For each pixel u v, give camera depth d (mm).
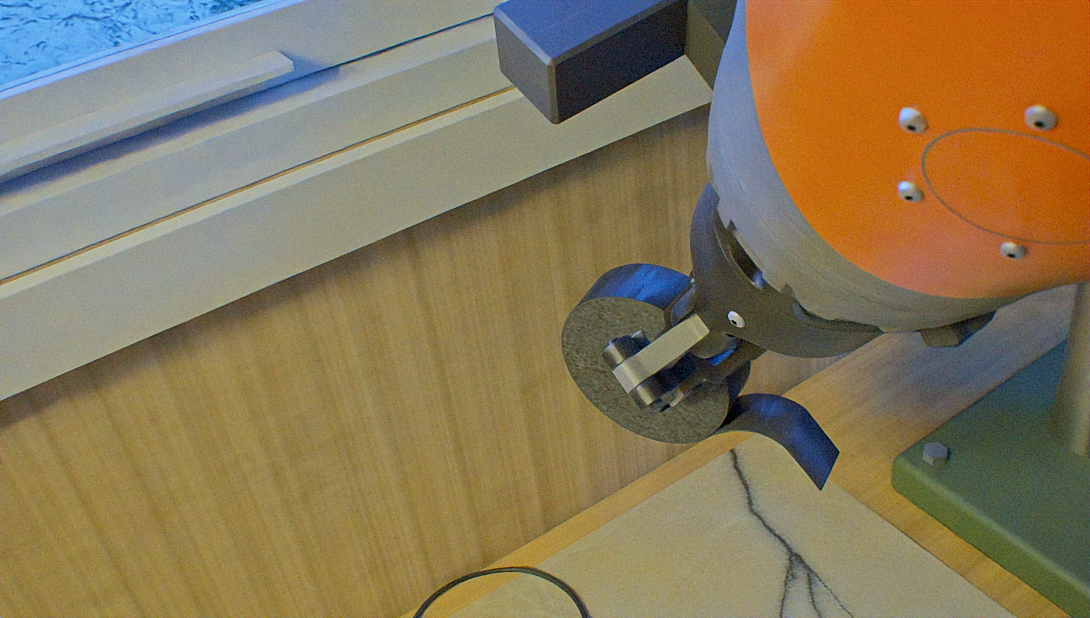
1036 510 606
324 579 596
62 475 476
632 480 717
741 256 304
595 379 487
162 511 516
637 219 615
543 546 671
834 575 621
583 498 696
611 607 622
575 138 548
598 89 301
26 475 466
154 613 539
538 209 570
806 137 198
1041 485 621
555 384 635
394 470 591
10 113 425
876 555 630
